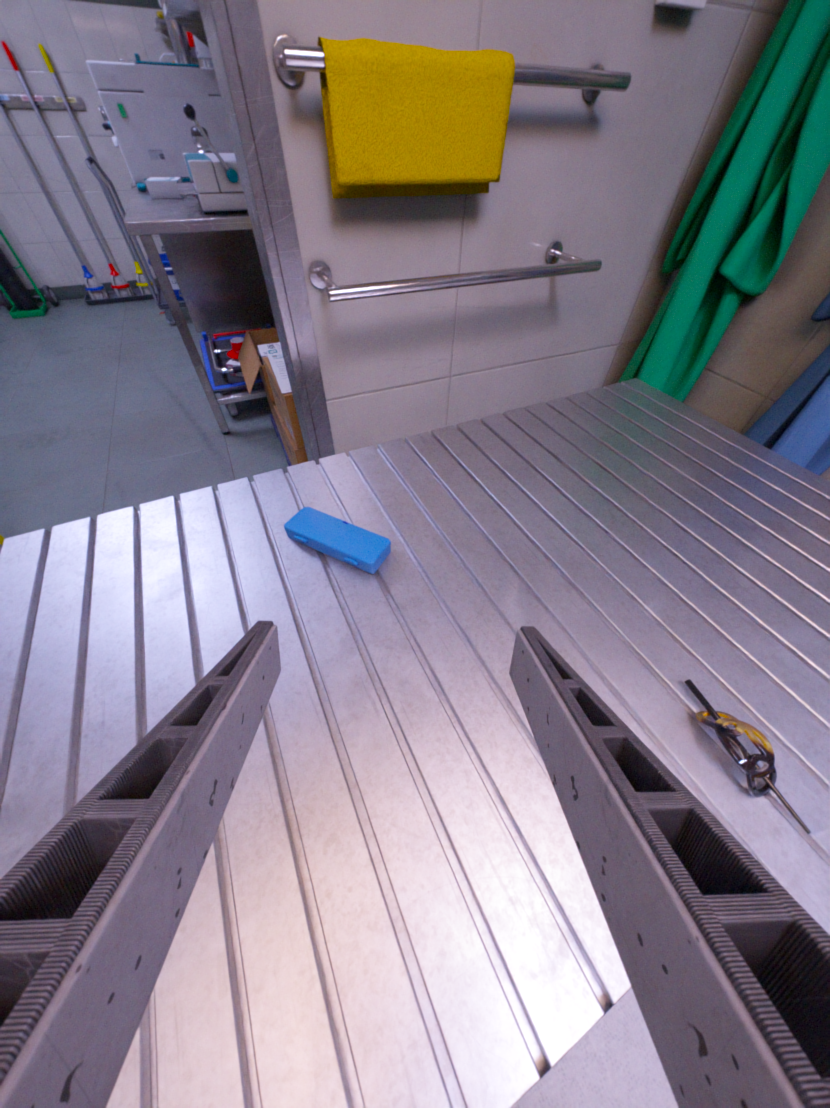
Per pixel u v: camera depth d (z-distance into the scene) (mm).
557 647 475
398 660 459
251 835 345
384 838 346
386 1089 257
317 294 748
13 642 463
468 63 557
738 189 784
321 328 793
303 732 403
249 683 78
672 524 625
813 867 339
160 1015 275
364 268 751
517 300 934
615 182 838
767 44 704
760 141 736
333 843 342
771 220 792
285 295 723
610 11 642
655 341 1001
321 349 822
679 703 444
